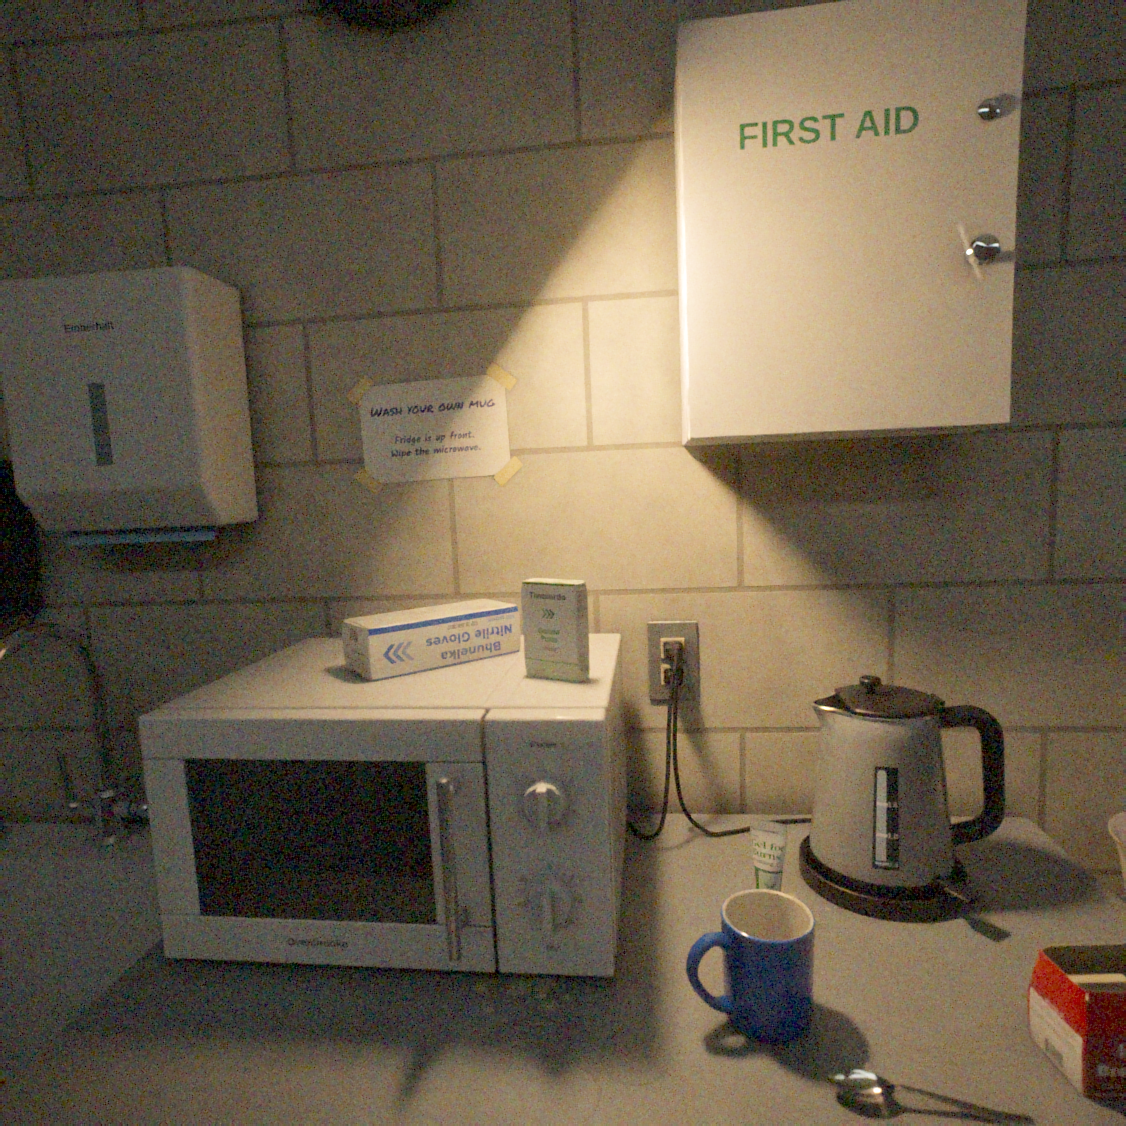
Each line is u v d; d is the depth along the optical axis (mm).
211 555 1095
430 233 997
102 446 954
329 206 1009
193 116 1017
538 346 997
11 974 1074
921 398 806
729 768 1037
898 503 965
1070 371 919
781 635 1005
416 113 979
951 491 955
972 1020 621
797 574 992
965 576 965
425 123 979
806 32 775
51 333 944
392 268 1009
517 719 652
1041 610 959
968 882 826
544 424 1009
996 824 812
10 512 1078
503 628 882
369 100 985
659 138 945
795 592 995
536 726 649
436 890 681
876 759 771
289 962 711
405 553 1057
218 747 691
